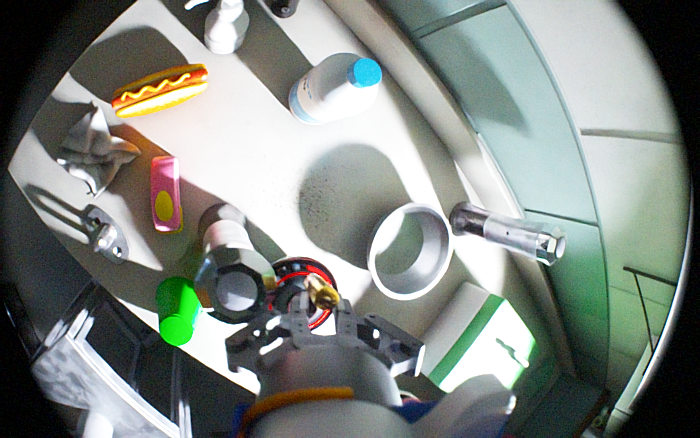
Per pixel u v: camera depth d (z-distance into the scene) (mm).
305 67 479
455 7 327
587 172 373
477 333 567
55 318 1014
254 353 187
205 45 410
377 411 108
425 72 465
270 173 489
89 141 347
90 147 351
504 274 752
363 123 534
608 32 183
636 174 280
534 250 450
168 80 359
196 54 407
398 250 599
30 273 929
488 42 341
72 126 341
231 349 182
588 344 768
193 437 1402
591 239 462
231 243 263
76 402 396
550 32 251
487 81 405
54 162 335
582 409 927
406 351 197
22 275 901
